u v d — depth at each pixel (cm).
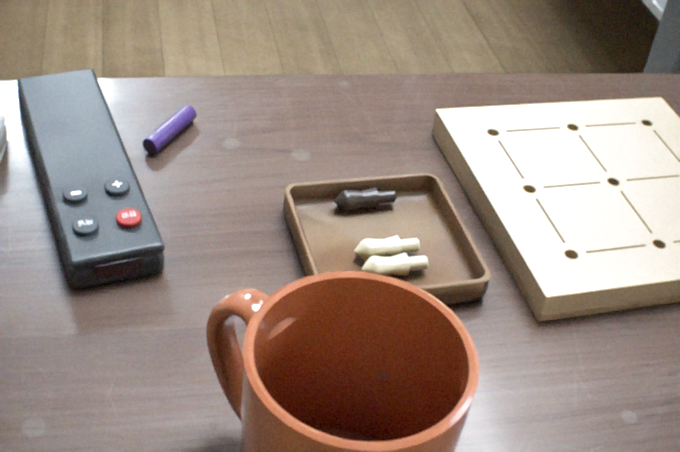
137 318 45.6
